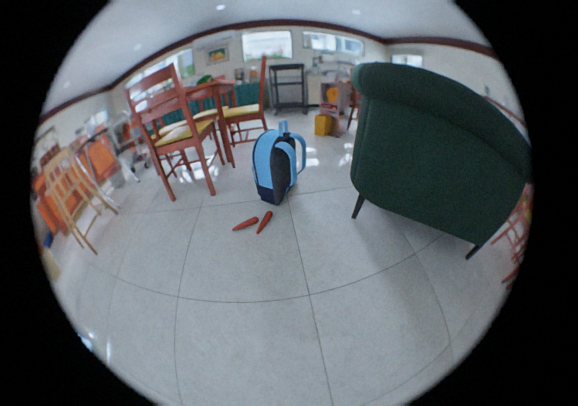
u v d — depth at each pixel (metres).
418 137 0.334
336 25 2.353
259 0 1.289
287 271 0.573
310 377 0.204
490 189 0.161
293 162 0.700
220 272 0.571
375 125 0.453
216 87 0.838
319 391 0.142
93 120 1.632
